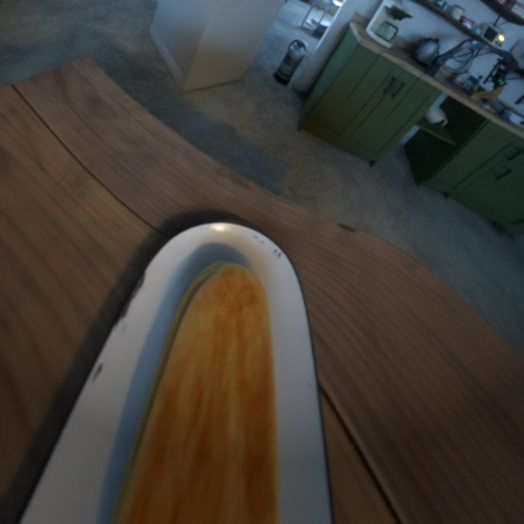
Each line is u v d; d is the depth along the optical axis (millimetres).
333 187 1166
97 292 150
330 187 1159
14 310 139
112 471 123
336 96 1410
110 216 188
